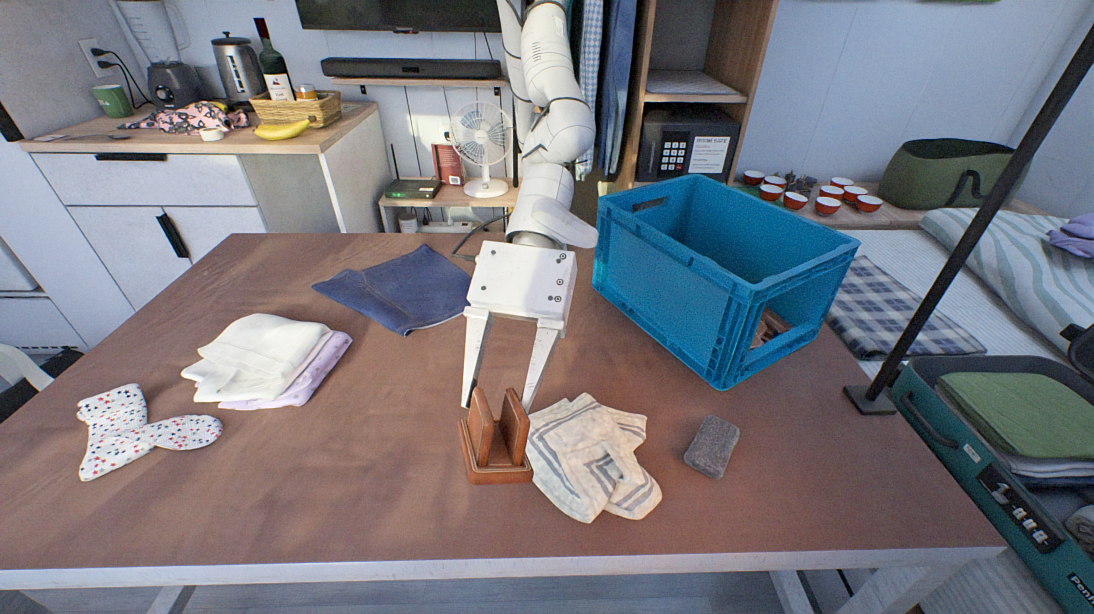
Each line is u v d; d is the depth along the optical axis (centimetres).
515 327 93.2
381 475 65.2
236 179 142.7
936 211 166.9
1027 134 51.6
